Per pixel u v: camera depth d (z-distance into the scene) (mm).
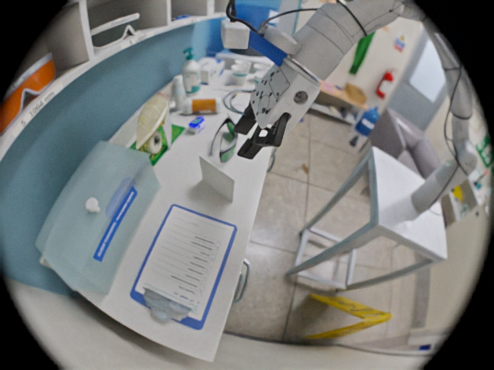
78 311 289
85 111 327
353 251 1168
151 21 282
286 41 151
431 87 1303
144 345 336
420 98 1547
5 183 133
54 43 121
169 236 376
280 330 970
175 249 362
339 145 2006
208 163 388
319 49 167
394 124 1215
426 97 1467
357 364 403
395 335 849
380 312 602
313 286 1148
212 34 819
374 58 1494
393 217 438
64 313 222
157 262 342
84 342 178
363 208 1547
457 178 279
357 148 2034
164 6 249
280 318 1017
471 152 203
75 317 247
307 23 161
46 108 204
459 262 629
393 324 917
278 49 185
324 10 135
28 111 99
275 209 1465
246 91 725
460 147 249
